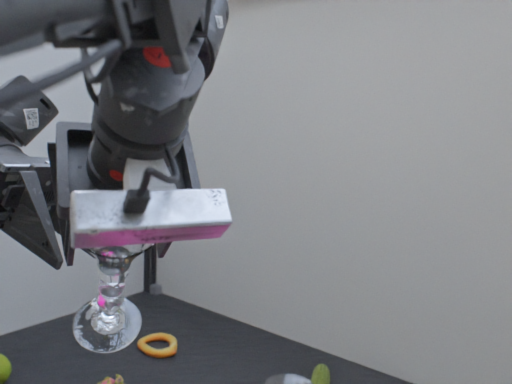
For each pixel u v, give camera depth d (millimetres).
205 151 1208
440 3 804
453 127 802
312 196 999
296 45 1004
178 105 232
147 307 1236
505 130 750
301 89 1002
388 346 904
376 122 894
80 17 144
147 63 226
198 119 1218
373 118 897
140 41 199
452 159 806
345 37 927
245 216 1129
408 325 875
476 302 793
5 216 430
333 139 958
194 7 214
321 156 979
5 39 116
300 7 992
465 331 808
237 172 1138
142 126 240
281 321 1074
